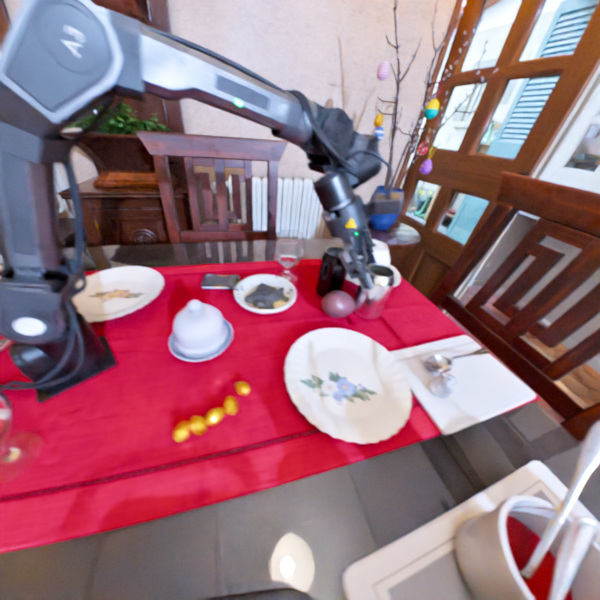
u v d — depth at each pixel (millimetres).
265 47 954
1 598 161
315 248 780
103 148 824
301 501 241
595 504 251
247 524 222
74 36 146
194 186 772
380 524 231
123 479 234
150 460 251
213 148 730
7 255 210
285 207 1296
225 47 922
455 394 347
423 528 222
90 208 897
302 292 548
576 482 177
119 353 363
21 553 185
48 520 200
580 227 394
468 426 312
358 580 191
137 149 855
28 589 169
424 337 456
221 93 221
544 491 253
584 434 372
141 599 175
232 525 220
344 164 322
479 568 177
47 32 139
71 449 250
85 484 228
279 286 542
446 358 392
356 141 326
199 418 280
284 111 258
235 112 246
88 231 946
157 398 310
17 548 182
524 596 140
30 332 243
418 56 1106
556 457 294
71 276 296
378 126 1045
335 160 315
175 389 323
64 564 184
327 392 336
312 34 963
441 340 444
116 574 185
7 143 168
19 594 165
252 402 319
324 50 1008
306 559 206
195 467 250
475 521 202
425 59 1121
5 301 215
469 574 186
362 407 321
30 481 222
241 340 409
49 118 165
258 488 241
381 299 443
